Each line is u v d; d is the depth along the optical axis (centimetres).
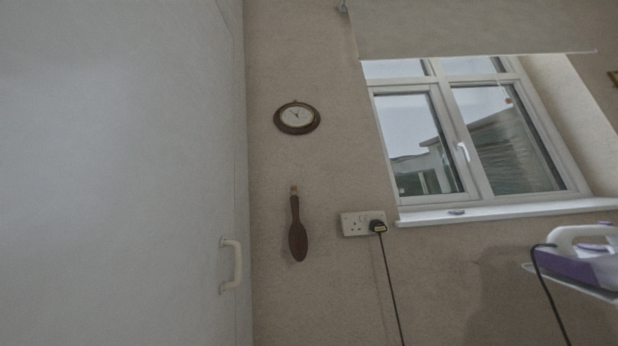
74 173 14.0
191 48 33.1
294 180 59.5
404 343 48.1
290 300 50.1
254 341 47.3
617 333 50.1
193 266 26.8
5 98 11.0
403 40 71.2
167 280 21.7
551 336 49.5
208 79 38.5
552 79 83.1
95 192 15.2
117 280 16.2
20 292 10.8
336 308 49.9
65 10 14.6
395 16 74.8
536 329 49.9
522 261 54.6
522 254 55.2
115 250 16.3
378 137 64.8
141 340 17.7
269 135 63.8
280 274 51.8
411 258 54.0
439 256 54.3
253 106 66.8
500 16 76.6
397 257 53.9
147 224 19.9
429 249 54.8
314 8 81.9
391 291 46.8
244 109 63.5
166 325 20.9
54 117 13.2
